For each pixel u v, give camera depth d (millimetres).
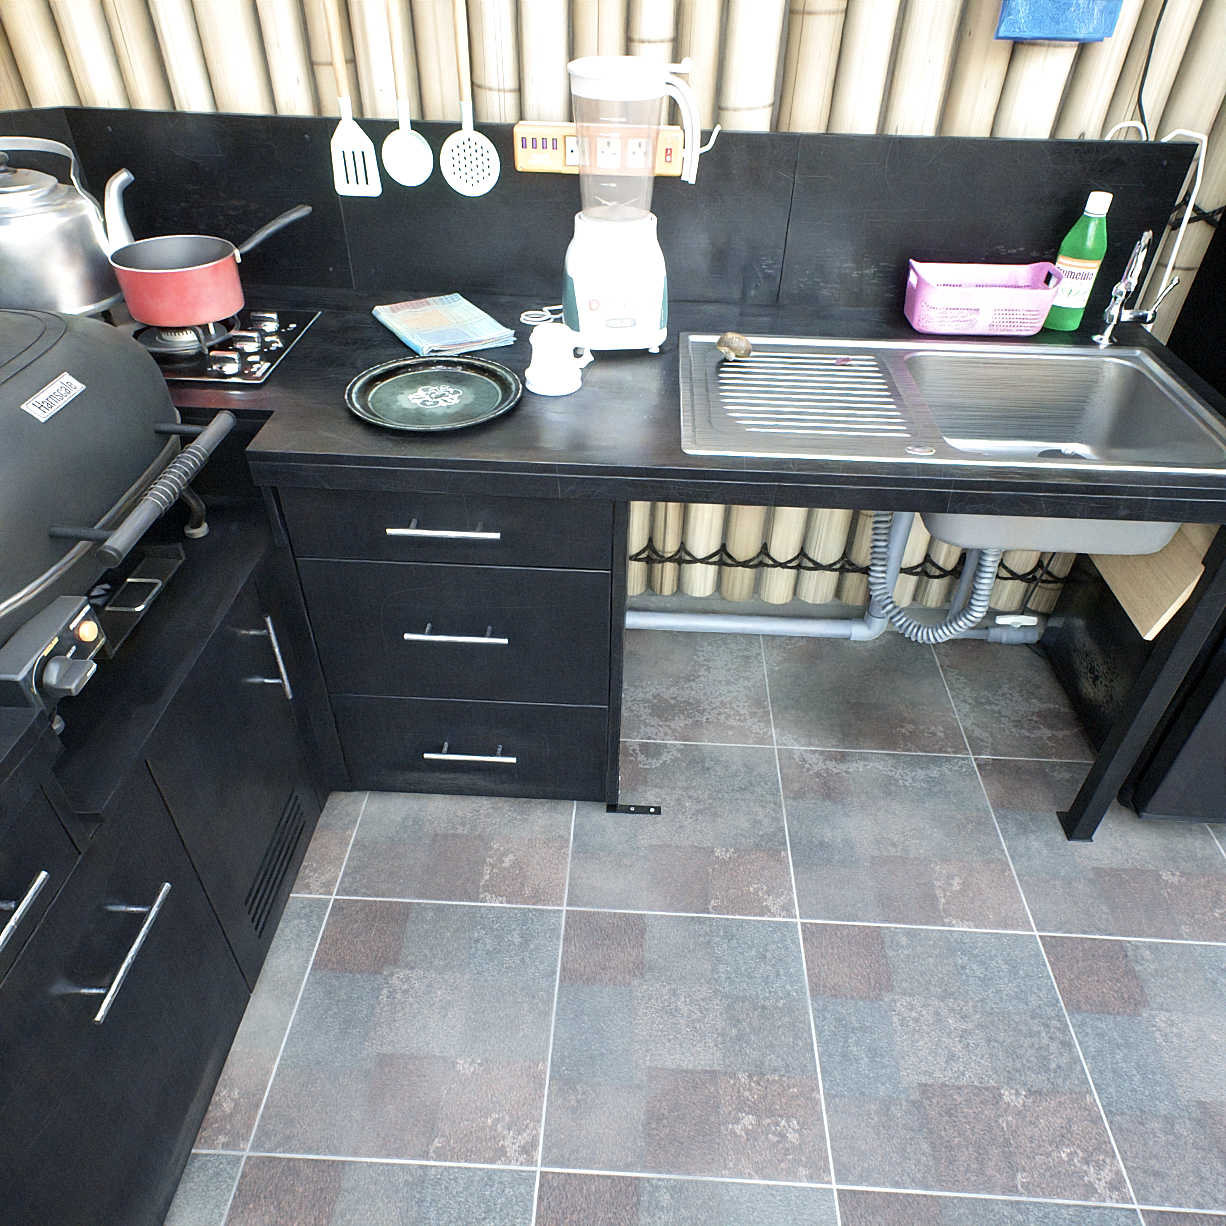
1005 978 1442
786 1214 1177
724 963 1451
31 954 848
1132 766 1531
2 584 874
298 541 1319
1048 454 1564
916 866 1607
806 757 1807
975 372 1532
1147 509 1188
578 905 1529
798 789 1741
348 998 1393
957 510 1202
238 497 1381
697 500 1210
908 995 1416
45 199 1349
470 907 1522
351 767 1631
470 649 1437
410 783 1652
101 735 986
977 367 1527
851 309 1659
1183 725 1512
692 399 1343
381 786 1660
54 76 1530
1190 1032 1381
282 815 1454
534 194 1569
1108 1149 1248
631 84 1244
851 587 2122
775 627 2075
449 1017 1372
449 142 1514
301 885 1550
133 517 934
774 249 1609
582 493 1211
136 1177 1055
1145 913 1543
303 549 1327
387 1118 1258
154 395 1111
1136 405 1483
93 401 998
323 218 1611
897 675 2007
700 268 1636
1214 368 1474
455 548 1314
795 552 2069
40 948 860
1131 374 1497
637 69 1240
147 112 1518
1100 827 1685
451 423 1265
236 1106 1267
